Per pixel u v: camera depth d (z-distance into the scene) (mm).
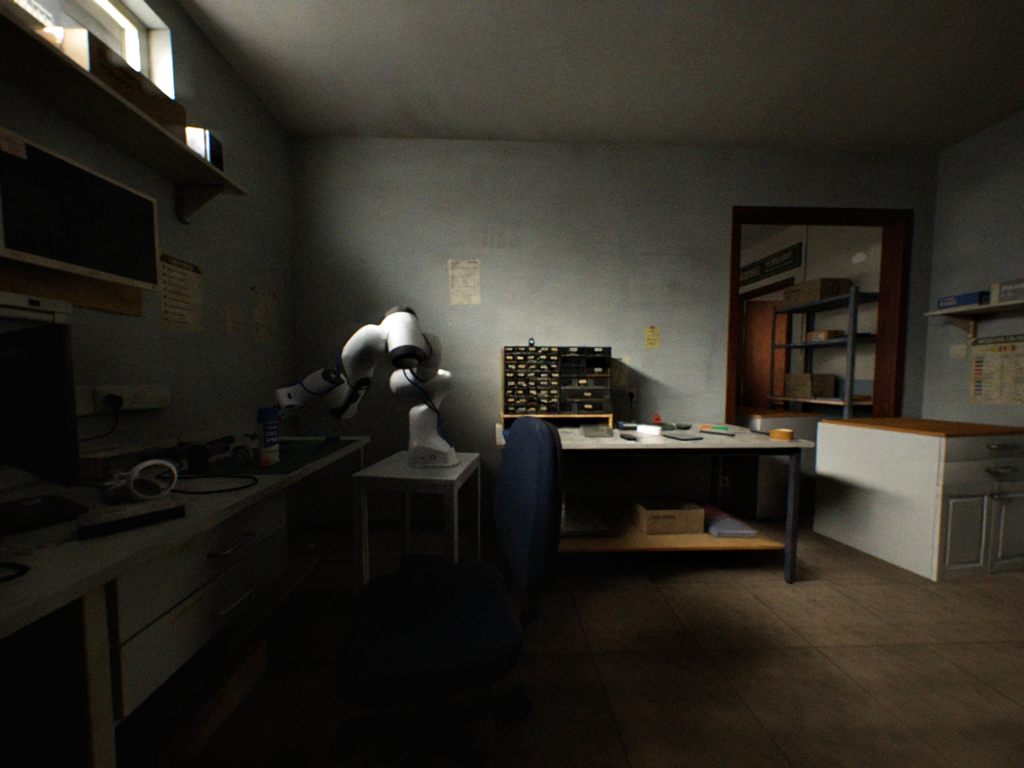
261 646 1278
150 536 669
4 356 677
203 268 1637
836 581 1884
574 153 2415
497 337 2463
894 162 2502
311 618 1592
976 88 1950
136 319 1330
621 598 1738
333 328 2417
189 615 752
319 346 2420
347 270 2400
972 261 2336
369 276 2407
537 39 1669
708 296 2504
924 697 1205
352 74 1865
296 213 2367
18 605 469
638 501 2232
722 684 1255
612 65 1809
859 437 2210
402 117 2176
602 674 1295
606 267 2465
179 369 1512
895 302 2571
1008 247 2172
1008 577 1924
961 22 1586
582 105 2077
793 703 1182
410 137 2359
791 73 1855
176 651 721
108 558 589
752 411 2966
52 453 678
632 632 1508
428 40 1675
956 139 2371
